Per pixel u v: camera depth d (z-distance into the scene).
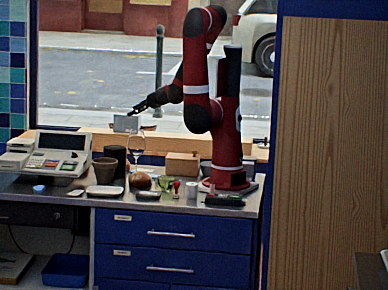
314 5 3.585
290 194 3.751
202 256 3.813
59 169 3.972
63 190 3.950
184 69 3.796
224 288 3.832
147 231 3.821
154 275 3.857
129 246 3.845
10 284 4.041
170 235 3.767
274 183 3.750
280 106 3.682
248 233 3.768
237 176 4.006
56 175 3.956
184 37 3.782
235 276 3.813
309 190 3.738
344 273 3.791
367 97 3.632
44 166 3.996
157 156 6.124
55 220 3.845
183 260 3.827
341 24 3.587
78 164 4.017
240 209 3.772
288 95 3.669
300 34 3.614
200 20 3.749
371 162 3.682
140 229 3.823
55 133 4.149
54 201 3.852
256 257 3.832
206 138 6.091
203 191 4.021
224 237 3.784
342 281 3.799
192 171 4.260
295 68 3.644
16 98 6.562
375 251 3.755
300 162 3.719
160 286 3.863
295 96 3.667
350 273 3.787
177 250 3.822
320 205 3.745
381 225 3.730
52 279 4.027
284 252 3.805
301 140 3.700
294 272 3.817
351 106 3.647
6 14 6.446
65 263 4.293
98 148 6.144
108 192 3.928
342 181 3.713
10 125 6.609
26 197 3.864
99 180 4.072
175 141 6.079
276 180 3.747
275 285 3.839
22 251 4.491
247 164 4.184
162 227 3.809
